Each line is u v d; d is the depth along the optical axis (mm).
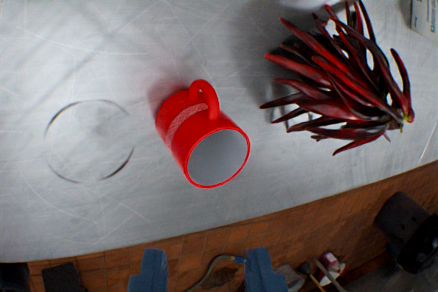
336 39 443
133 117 421
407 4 554
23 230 419
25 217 411
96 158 424
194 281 2352
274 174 610
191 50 411
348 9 476
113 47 363
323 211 2689
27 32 302
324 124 472
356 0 491
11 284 578
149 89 412
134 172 464
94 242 494
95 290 1927
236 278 2602
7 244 413
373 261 4072
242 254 2446
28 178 387
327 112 433
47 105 357
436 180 3973
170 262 2108
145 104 420
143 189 487
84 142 405
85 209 455
